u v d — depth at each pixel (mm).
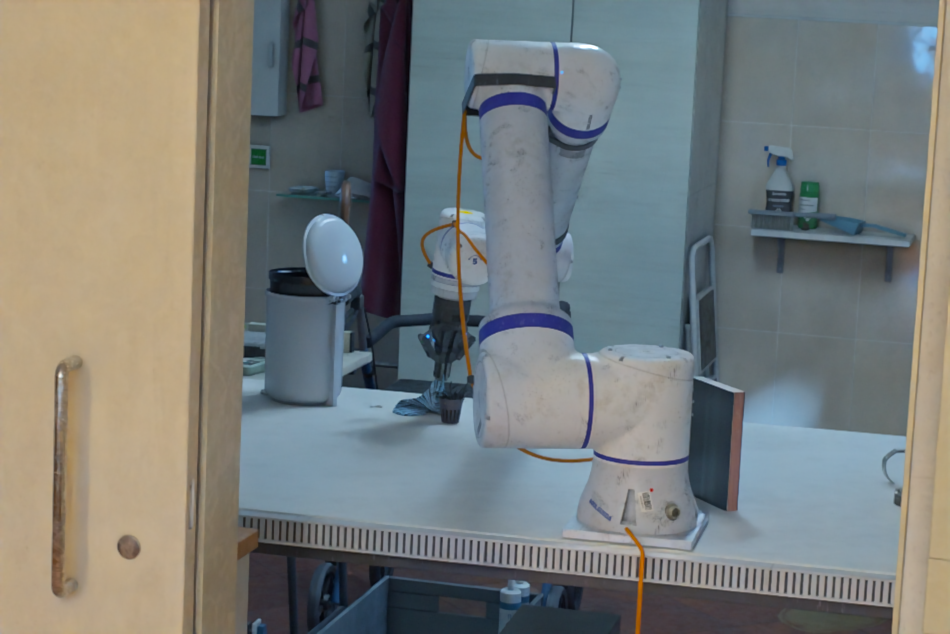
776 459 4549
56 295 3093
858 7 7566
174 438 3079
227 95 3088
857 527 4036
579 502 3937
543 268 3932
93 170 3055
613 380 3838
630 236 7297
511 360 3836
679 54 7179
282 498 4053
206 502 3138
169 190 3032
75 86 3045
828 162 7659
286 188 8143
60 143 3061
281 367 4838
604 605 6449
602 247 7324
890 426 7728
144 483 3099
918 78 7549
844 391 7750
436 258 4720
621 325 7344
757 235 7550
